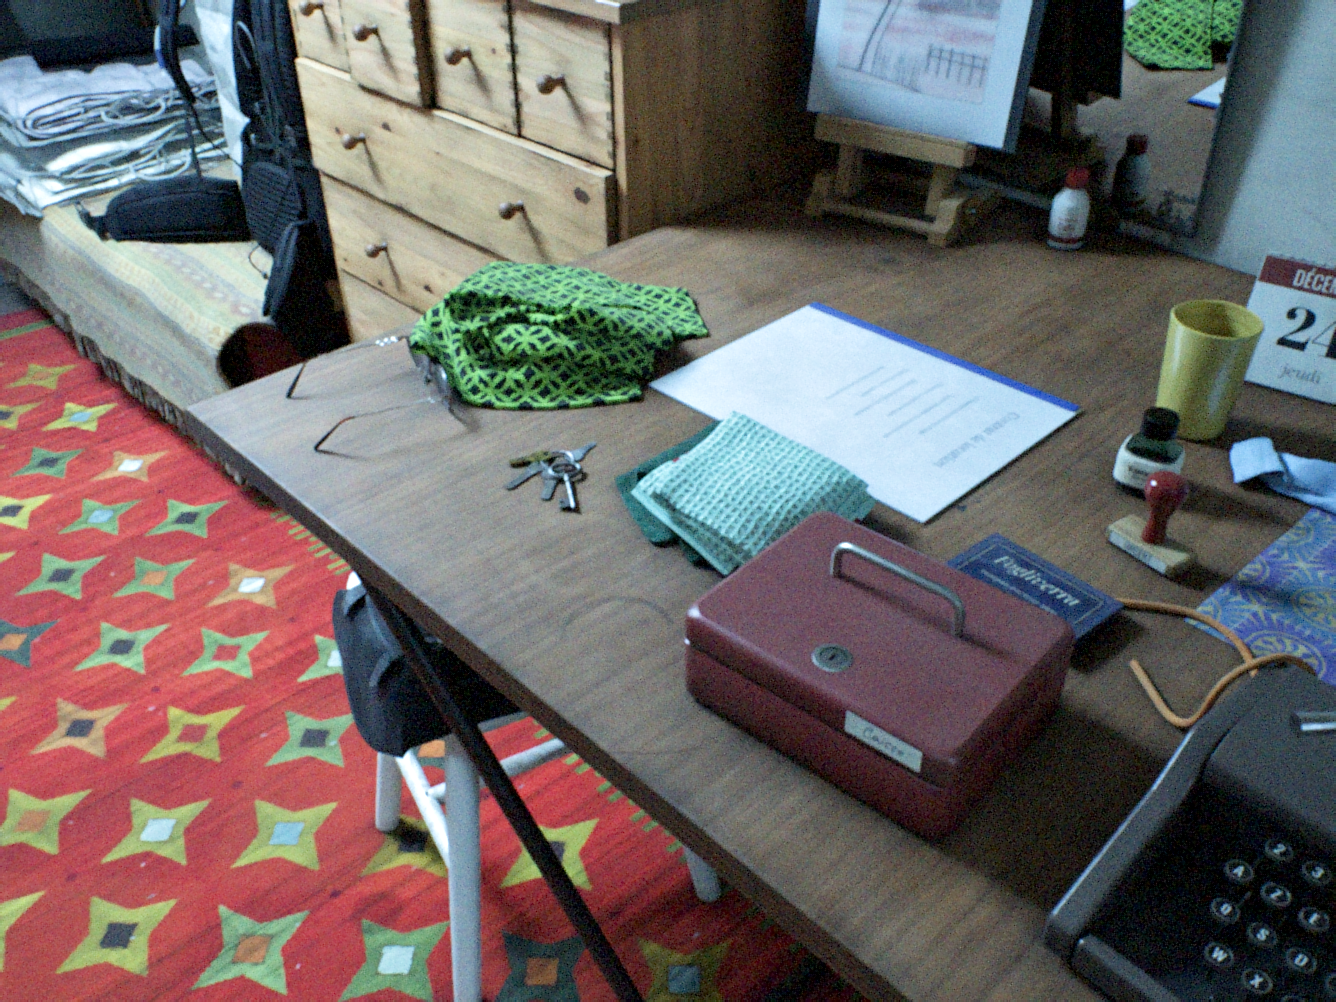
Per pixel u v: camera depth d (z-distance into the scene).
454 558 0.925
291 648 1.940
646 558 0.922
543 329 1.125
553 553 0.928
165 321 2.179
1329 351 1.085
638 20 1.347
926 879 0.677
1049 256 1.372
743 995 1.427
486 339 1.142
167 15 2.055
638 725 0.778
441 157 1.681
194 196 2.301
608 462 1.033
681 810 0.721
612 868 1.580
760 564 0.798
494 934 1.500
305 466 1.034
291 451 1.053
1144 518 0.956
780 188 1.558
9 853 1.612
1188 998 0.602
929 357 1.172
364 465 1.034
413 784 1.447
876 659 0.721
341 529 0.958
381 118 1.757
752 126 1.549
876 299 1.286
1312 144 1.238
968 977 0.627
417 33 1.597
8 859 1.604
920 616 0.752
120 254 2.301
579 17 1.374
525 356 1.113
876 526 0.952
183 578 2.092
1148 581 0.891
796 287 1.313
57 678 1.890
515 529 0.955
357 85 1.769
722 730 0.773
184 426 2.352
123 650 1.941
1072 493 0.986
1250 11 1.230
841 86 1.433
